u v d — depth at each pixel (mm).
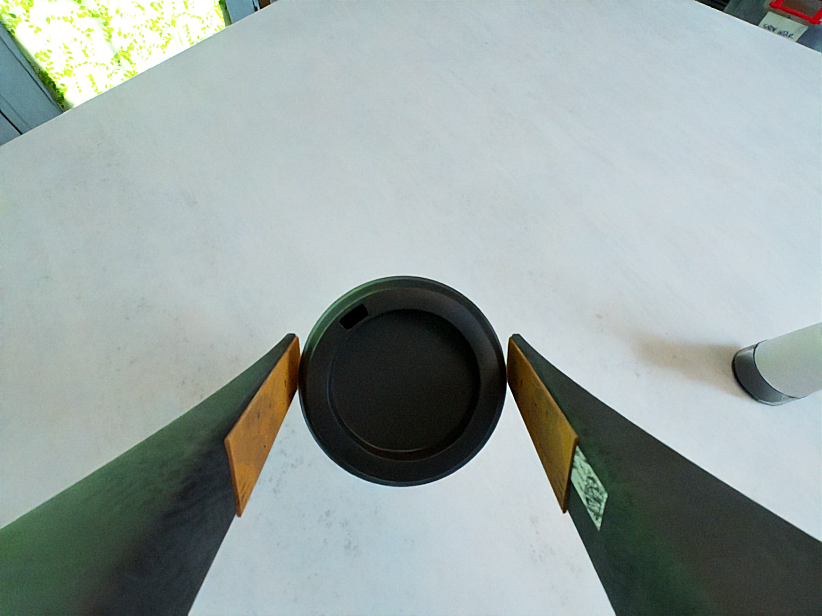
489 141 483
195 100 476
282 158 445
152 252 379
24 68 1131
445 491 305
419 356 152
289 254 389
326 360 140
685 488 81
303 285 375
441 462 144
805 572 64
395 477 143
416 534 290
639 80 562
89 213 393
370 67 530
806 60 619
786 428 348
